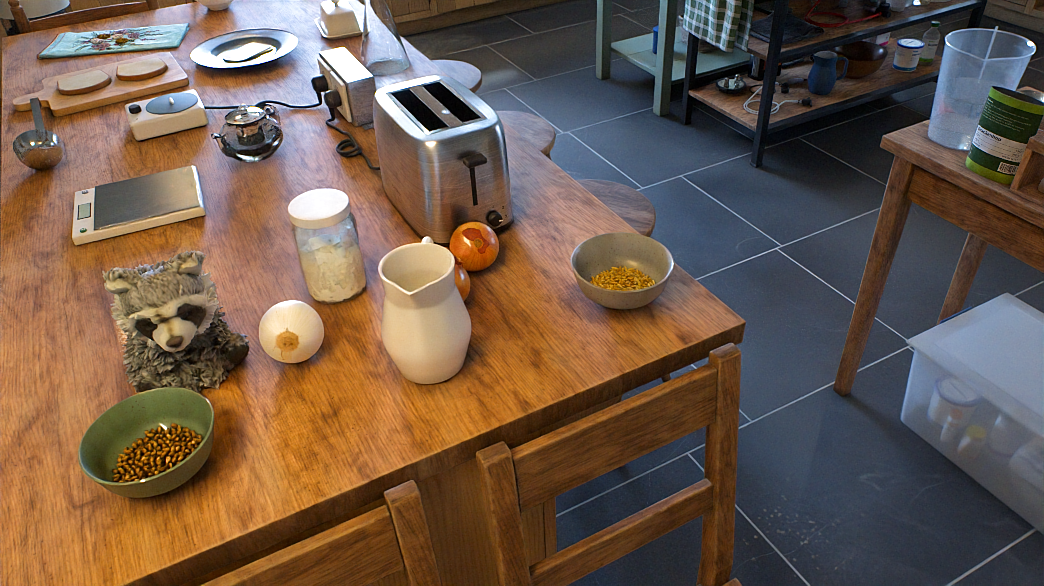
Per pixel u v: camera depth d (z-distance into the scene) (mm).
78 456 873
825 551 1844
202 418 950
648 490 2003
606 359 1055
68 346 1123
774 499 1966
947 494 1956
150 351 983
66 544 858
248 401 1021
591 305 1148
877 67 3459
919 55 3527
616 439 1022
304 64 1938
